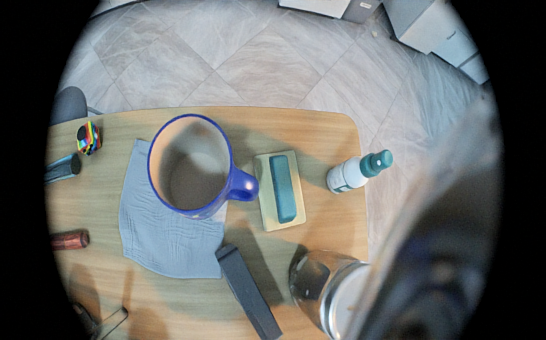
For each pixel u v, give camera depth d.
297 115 0.328
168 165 0.242
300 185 0.301
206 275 0.265
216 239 0.275
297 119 0.327
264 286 0.280
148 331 0.233
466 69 1.618
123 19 1.030
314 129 0.331
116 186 0.256
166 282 0.253
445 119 1.493
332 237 0.311
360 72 1.319
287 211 0.268
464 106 1.654
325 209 0.315
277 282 0.285
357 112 1.255
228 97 1.098
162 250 0.256
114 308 0.226
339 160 0.332
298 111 0.330
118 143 0.264
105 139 0.260
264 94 1.143
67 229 0.222
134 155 0.267
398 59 1.450
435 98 1.499
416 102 1.414
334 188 0.303
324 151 0.328
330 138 0.334
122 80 0.983
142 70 1.018
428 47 1.367
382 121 1.292
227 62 1.129
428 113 1.434
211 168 0.280
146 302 0.241
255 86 1.139
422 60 1.550
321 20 1.329
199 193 0.270
